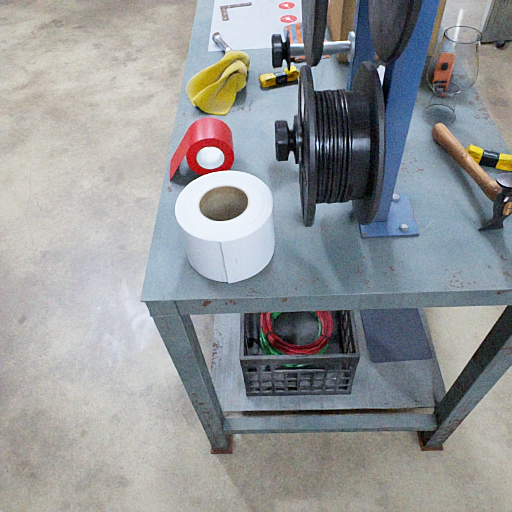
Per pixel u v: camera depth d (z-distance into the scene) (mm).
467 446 1363
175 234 813
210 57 1202
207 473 1361
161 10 3404
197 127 861
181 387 1535
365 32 804
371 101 597
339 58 1134
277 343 1329
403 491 1299
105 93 2726
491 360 904
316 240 784
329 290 718
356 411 1449
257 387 1255
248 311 759
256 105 1050
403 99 606
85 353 1639
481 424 1400
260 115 1024
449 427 1219
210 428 1231
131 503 1323
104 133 2472
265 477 1344
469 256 743
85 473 1382
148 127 2482
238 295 723
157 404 1504
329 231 795
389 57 501
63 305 1776
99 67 2926
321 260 756
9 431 1478
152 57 2965
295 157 670
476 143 918
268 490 1322
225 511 1295
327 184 641
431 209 813
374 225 791
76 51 3082
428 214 806
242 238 663
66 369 1604
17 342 1685
